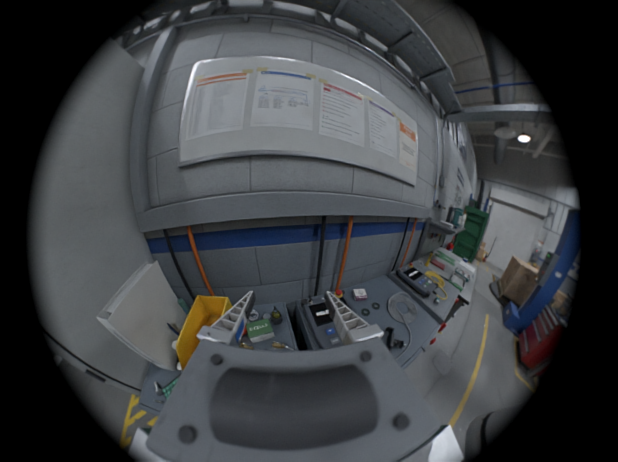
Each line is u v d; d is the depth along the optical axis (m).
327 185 0.472
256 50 0.142
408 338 0.309
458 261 0.849
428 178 0.650
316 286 0.612
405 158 0.505
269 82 0.235
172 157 0.250
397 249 0.791
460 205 1.281
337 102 0.323
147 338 0.113
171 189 0.293
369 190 0.534
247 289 0.550
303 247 0.547
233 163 0.347
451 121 0.461
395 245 0.762
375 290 0.602
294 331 0.813
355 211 0.492
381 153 0.460
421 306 0.465
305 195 0.413
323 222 0.490
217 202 0.337
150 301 0.179
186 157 0.266
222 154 0.312
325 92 0.295
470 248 1.323
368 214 0.518
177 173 0.283
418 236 0.857
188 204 0.303
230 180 0.367
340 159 0.430
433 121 0.459
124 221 0.175
